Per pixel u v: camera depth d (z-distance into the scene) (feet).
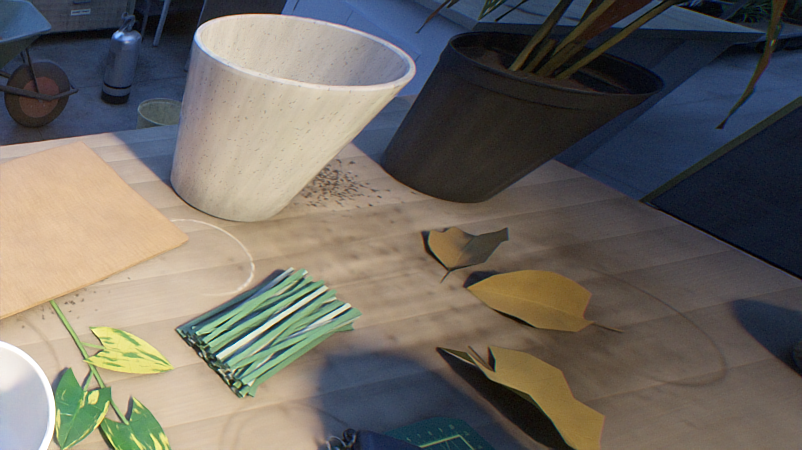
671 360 1.115
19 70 6.799
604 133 3.445
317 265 1.355
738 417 1.007
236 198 1.408
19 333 1.171
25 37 5.614
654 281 1.310
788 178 3.003
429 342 1.151
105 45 10.564
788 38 9.908
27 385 0.808
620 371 1.092
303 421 0.999
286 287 1.227
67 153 1.737
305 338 1.091
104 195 1.584
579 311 1.190
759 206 3.127
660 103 8.382
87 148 1.777
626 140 7.384
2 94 8.616
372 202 1.584
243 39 1.481
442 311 1.227
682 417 1.007
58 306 1.237
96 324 1.193
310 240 1.437
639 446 0.960
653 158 6.982
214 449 0.953
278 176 1.292
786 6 10.313
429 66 3.353
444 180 1.545
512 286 1.231
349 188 1.641
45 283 1.264
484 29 2.967
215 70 1.185
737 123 7.817
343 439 0.950
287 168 1.261
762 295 1.271
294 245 1.420
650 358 1.119
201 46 1.231
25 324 1.192
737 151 3.175
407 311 1.227
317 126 1.125
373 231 1.470
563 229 1.479
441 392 1.051
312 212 1.542
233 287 1.290
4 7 6.759
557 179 1.690
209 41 1.427
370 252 1.397
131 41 7.380
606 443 0.964
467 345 1.145
